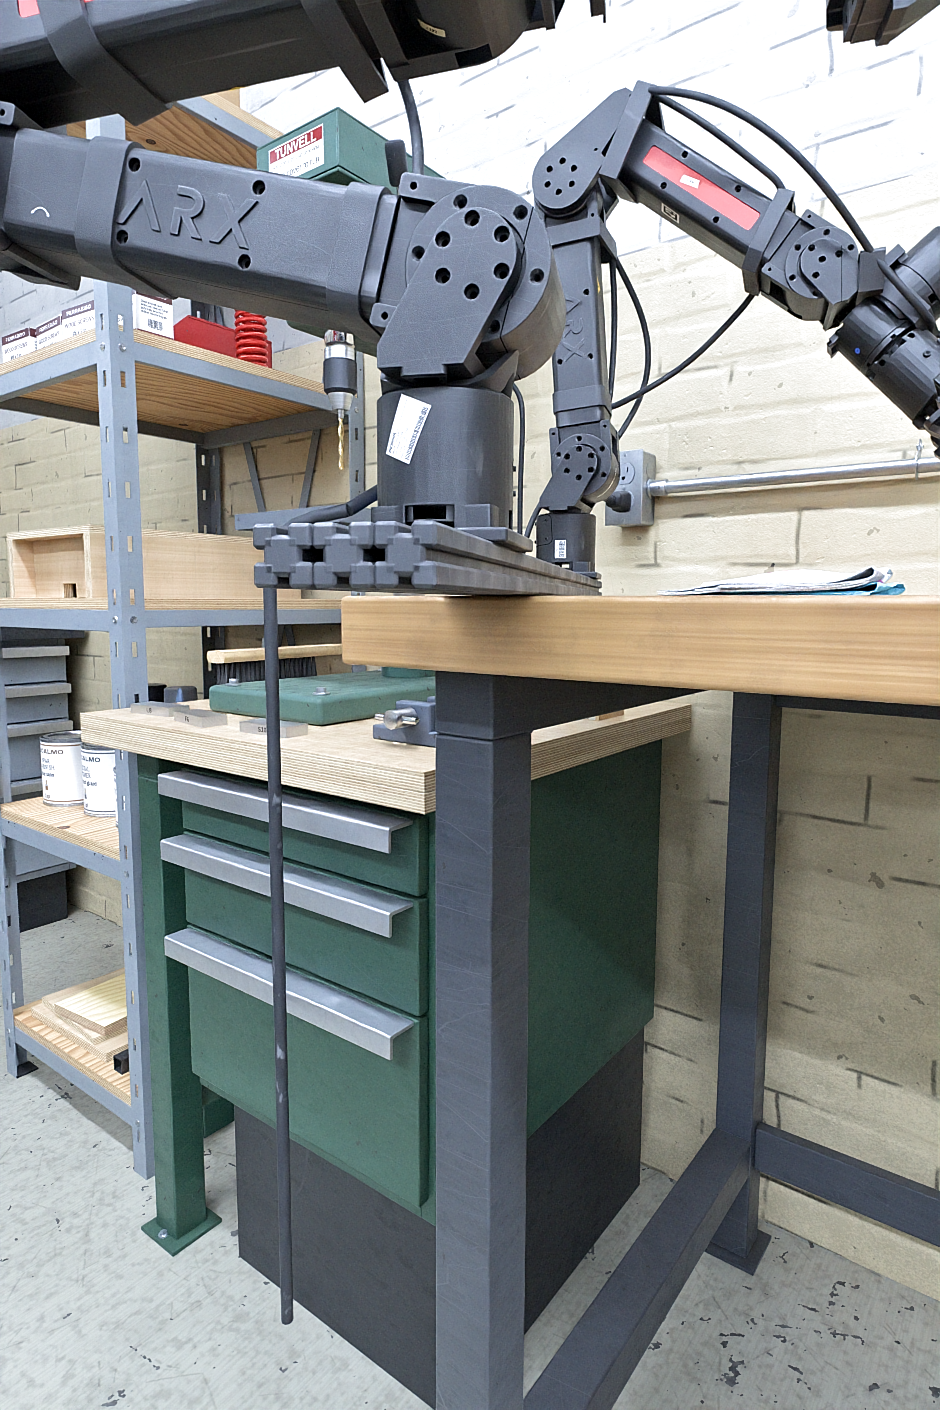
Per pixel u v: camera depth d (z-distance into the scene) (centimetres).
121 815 120.1
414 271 32.6
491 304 31.2
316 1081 87.6
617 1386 77.4
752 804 103.8
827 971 108.9
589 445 78.3
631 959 113.7
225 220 34.4
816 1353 96.7
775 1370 94.5
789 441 106.0
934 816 99.6
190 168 34.5
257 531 25.1
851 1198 102.0
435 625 48.0
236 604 131.2
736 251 73.7
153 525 196.0
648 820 115.0
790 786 109.8
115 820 138.3
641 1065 121.6
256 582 25.3
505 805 54.9
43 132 35.9
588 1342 78.3
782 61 102.6
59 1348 96.9
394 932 78.4
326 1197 97.8
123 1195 121.9
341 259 33.4
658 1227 92.8
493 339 32.3
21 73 36.5
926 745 99.4
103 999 147.6
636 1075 120.4
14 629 202.0
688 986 121.4
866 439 100.5
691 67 109.5
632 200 78.8
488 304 31.2
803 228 71.2
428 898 77.5
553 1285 103.9
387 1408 89.9
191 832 98.5
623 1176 119.2
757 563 109.9
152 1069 112.3
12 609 136.4
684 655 38.8
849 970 107.2
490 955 54.8
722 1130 109.9
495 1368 59.0
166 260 35.3
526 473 130.8
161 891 106.9
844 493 102.6
